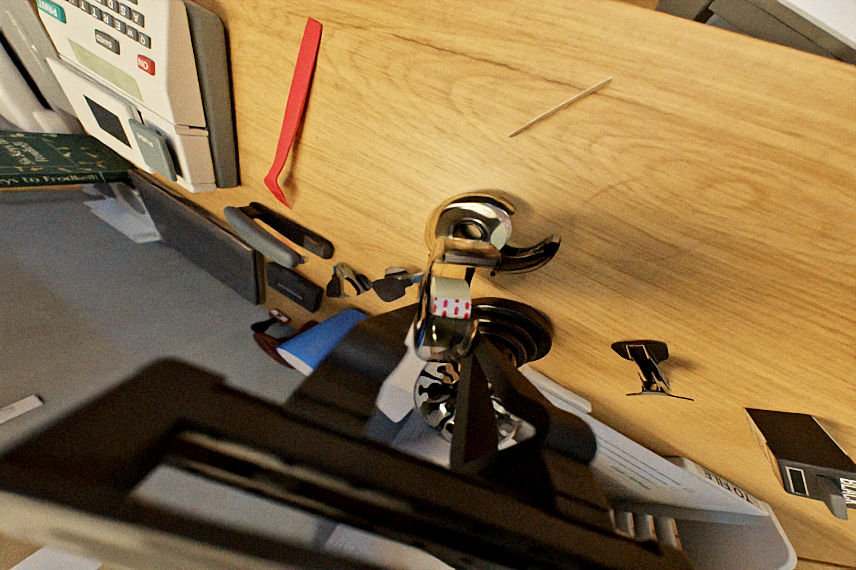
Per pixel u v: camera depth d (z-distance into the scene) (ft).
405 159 0.642
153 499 1.031
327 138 0.717
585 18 0.376
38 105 1.303
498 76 0.462
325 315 1.411
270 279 1.348
